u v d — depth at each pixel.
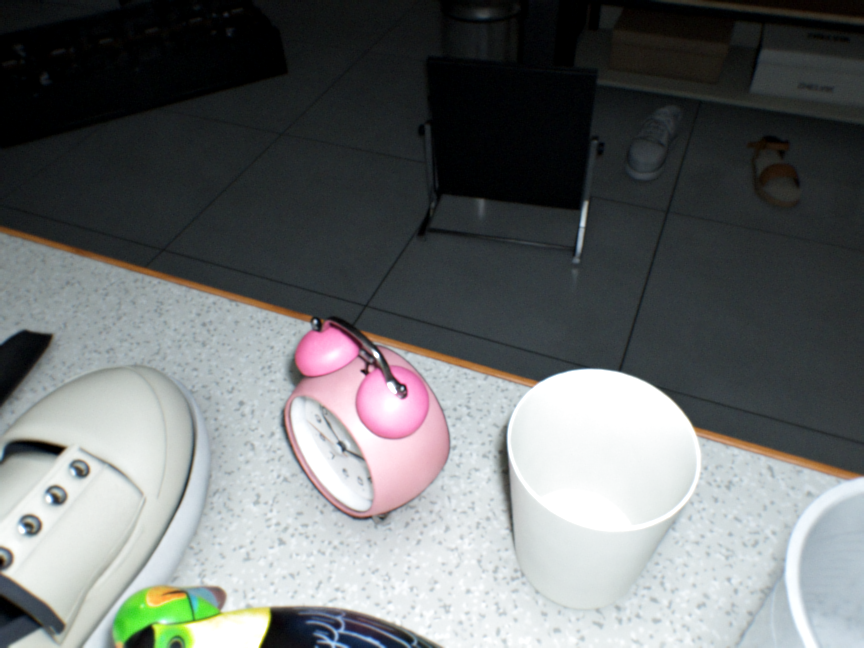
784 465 0.393
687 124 2.119
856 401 1.384
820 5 1.722
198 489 0.379
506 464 0.402
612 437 0.344
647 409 0.318
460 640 0.335
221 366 0.463
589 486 0.377
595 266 1.693
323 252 1.774
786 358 1.468
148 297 0.513
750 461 0.396
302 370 0.340
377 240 1.798
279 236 1.827
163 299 0.511
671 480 0.315
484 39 1.926
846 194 1.846
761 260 1.682
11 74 2.217
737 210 1.820
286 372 0.457
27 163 2.127
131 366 0.390
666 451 0.317
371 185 1.968
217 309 0.501
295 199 1.938
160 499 0.345
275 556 0.369
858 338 1.498
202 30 2.397
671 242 1.742
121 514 0.313
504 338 1.542
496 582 0.354
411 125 2.184
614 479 0.363
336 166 2.043
